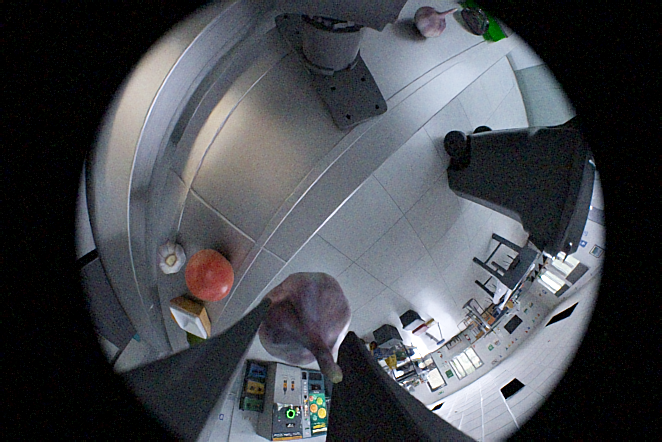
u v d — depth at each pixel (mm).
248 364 2268
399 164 971
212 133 109
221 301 223
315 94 118
